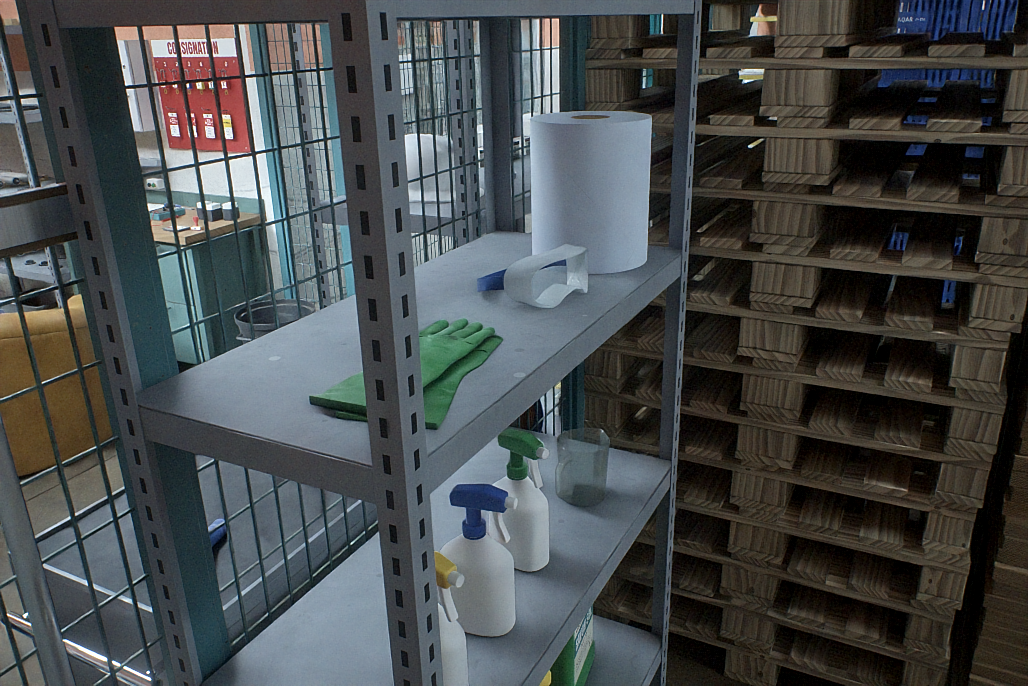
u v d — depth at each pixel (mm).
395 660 868
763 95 1839
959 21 3484
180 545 1094
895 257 1897
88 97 886
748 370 2072
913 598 2083
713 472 2399
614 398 2288
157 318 1007
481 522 1172
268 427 873
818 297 2415
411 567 808
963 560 1990
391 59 659
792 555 2261
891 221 2135
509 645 1186
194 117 4422
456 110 1697
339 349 1079
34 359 898
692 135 1421
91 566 1408
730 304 2057
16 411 3510
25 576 848
